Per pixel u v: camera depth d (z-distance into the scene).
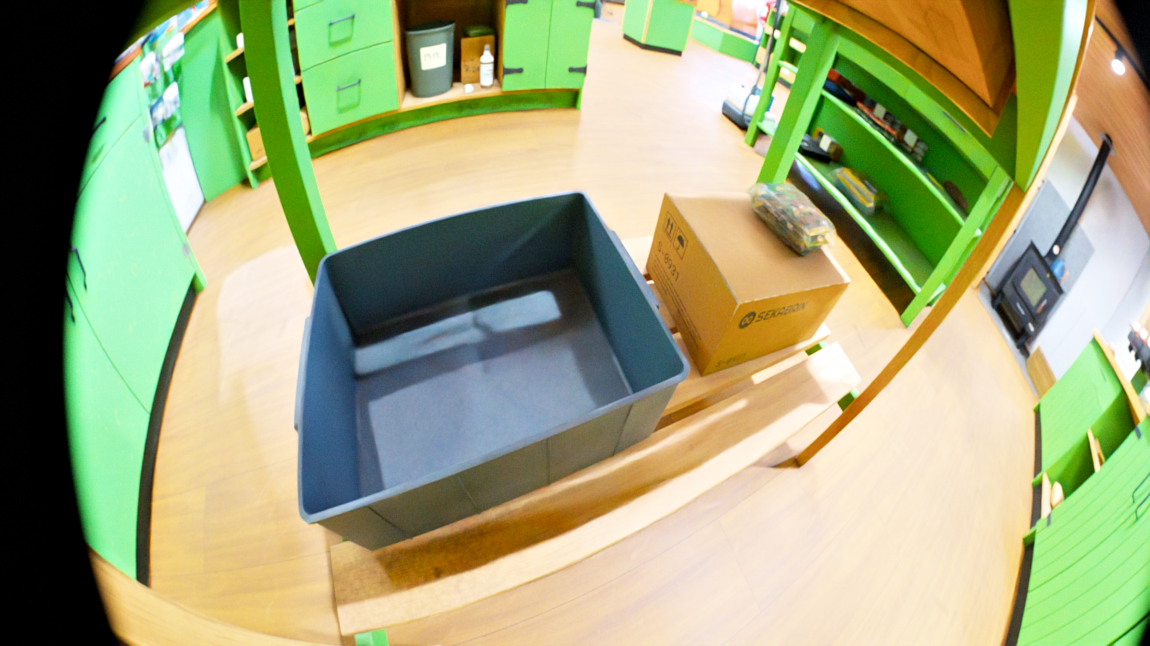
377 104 1.066
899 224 1.563
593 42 2.850
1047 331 1.717
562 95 1.563
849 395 0.609
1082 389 0.731
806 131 1.968
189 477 0.308
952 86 0.205
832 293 0.524
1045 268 1.426
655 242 0.582
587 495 0.389
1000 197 0.915
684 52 3.534
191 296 0.501
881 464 0.794
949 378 1.137
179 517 0.244
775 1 3.845
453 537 0.325
